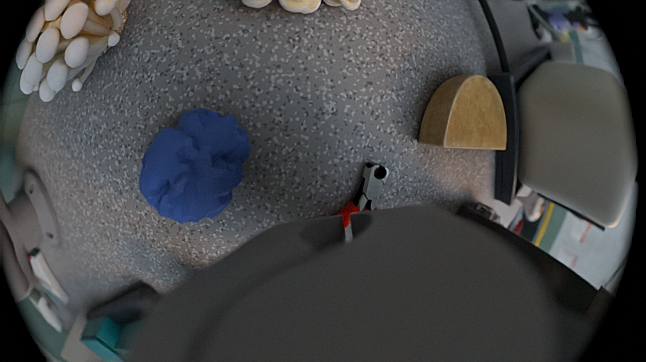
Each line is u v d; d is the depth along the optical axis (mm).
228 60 94
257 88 105
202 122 84
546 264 59
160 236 116
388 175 132
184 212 86
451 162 161
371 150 135
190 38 83
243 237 133
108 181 92
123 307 104
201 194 86
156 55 79
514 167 156
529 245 82
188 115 83
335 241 87
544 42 168
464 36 121
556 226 1153
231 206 124
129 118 86
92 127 76
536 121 109
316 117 119
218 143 86
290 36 98
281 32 96
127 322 110
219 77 97
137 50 73
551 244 1250
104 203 95
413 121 136
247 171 119
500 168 181
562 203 97
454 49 124
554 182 104
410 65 121
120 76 74
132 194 101
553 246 1203
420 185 158
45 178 59
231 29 88
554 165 100
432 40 117
